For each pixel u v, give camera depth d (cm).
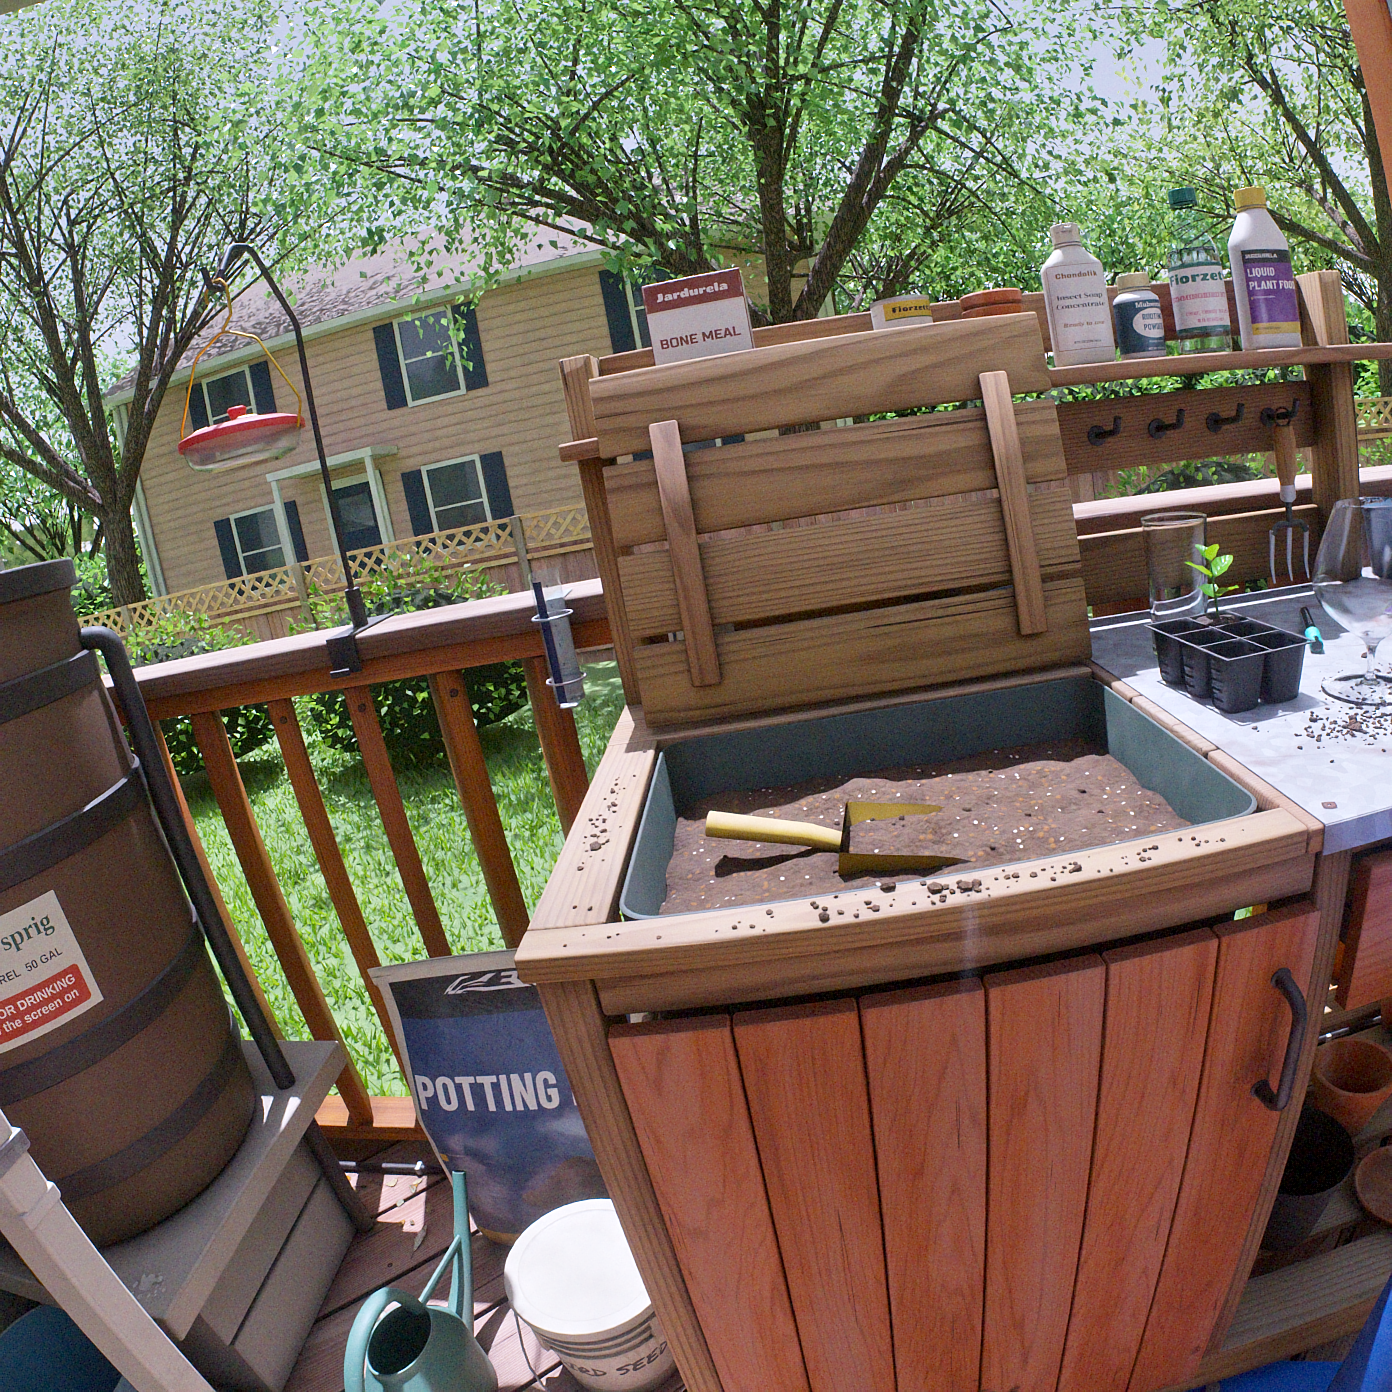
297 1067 118.4
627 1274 89.4
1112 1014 50.3
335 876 126.0
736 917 51.7
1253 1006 49.9
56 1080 74.3
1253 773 55.1
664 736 88.7
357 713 118.0
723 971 52.6
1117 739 77.0
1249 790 54.1
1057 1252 57.0
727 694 88.3
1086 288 84.6
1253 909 127.1
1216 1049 51.0
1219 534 97.6
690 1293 59.6
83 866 82.1
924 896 49.8
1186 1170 54.4
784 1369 62.5
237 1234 87.5
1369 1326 44.7
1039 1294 58.6
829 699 87.6
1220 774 56.9
